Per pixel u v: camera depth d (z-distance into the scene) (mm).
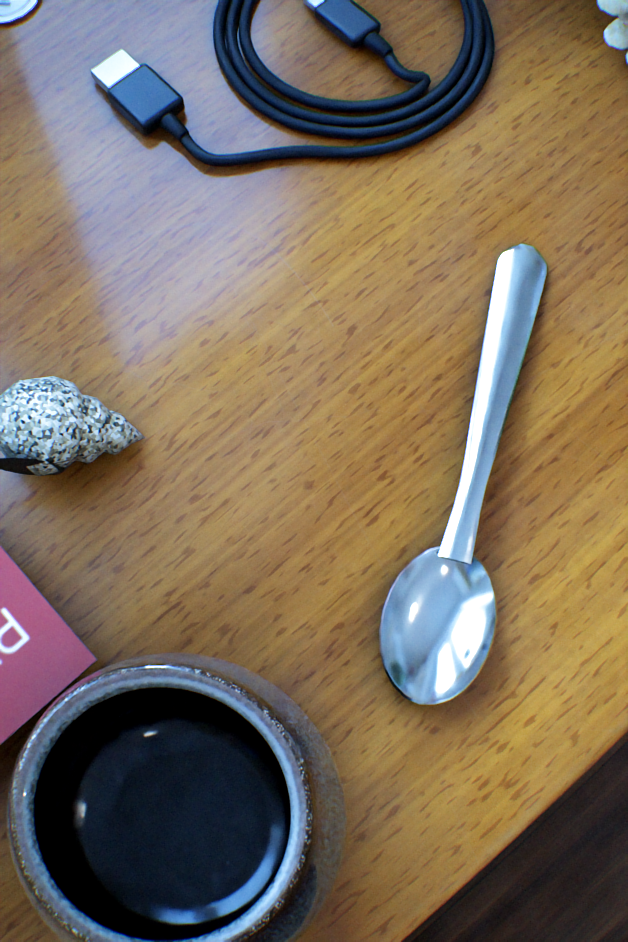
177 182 371
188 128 377
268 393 351
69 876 301
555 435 347
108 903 302
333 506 342
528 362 354
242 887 306
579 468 344
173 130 370
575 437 347
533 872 1135
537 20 389
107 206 369
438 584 332
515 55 385
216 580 336
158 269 363
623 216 368
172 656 288
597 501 342
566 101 380
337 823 281
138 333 357
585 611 333
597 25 389
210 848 309
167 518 341
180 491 343
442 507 341
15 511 342
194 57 385
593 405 350
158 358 354
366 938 308
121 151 375
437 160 373
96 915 297
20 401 323
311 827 263
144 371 353
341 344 355
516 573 336
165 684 273
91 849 308
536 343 355
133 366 354
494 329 352
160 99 371
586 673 328
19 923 309
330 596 334
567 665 329
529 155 374
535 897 1128
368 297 360
